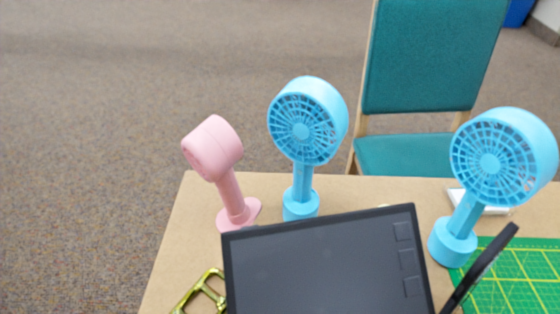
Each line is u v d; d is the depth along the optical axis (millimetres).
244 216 526
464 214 445
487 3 945
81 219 1472
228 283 354
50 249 1359
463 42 996
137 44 2793
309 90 394
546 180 356
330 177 625
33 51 2644
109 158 1763
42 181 1630
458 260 476
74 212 1498
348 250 380
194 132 405
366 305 372
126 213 1502
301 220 379
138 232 1430
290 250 370
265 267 363
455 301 357
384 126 2046
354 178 625
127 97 2197
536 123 356
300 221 378
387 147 1113
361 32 3130
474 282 328
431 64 1026
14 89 2229
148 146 1843
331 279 371
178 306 430
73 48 2703
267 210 563
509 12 3236
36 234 1409
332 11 3528
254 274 360
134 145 1846
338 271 374
